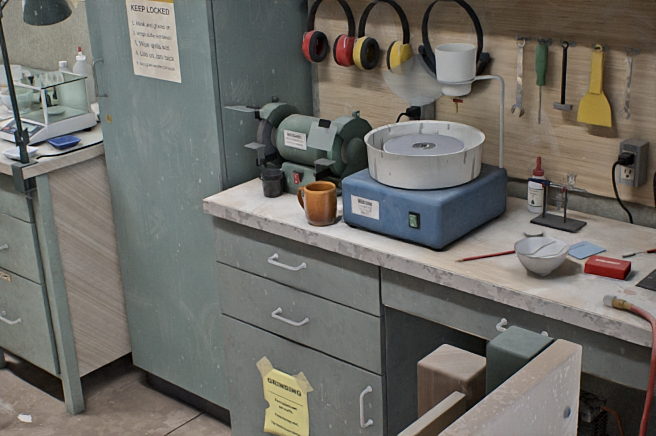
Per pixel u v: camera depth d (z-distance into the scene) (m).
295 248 2.534
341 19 2.816
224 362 3.053
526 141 2.531
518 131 2.538
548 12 2.377
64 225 3.139
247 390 2.865
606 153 2.391
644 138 2.313
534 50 2.434
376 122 2.848
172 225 3.012
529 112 2.499
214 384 3.127
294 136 2.628
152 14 2.764
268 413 2.830
